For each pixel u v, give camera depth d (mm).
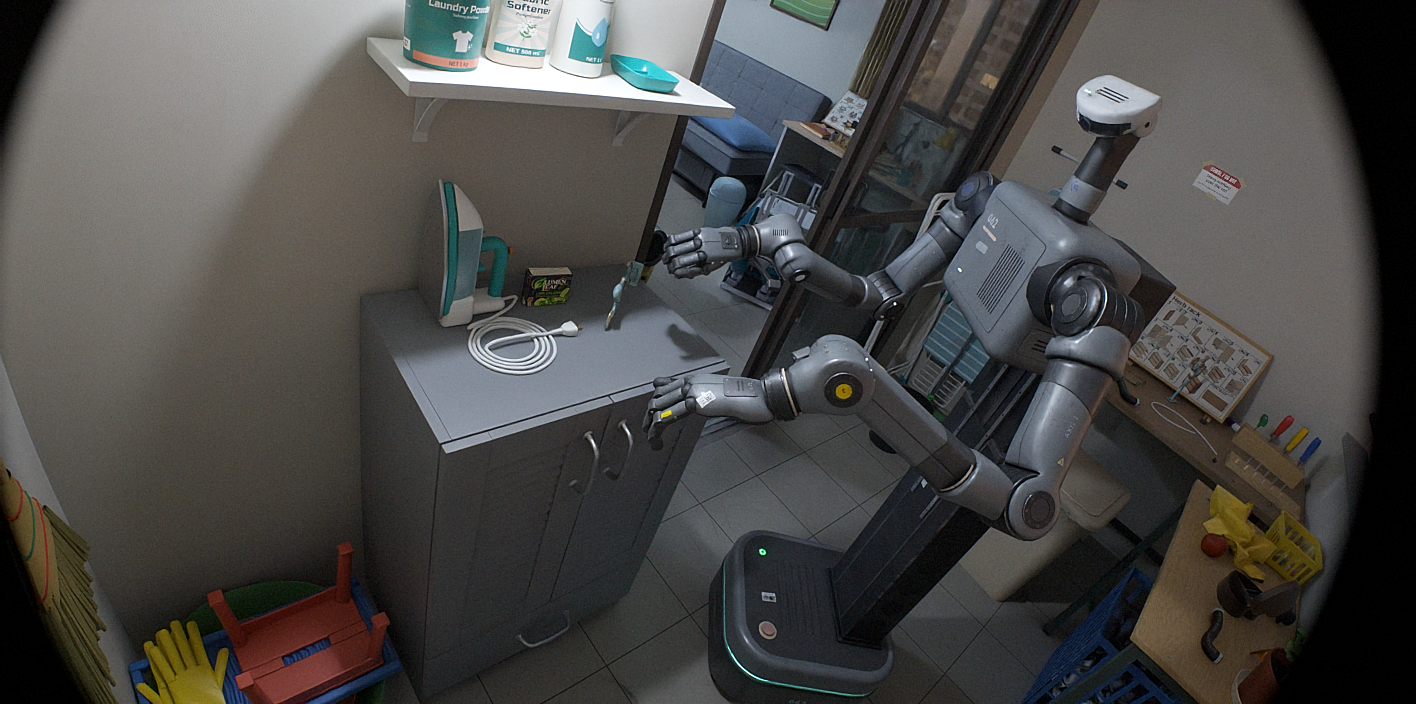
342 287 1033
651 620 1700
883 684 1731
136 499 995
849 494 2367
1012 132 2427
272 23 732
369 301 1039
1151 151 2197
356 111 873
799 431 2595
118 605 1089
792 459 2436
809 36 4441
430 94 740
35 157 624
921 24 1696
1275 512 1646
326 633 1221
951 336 2812
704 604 1792
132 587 1091
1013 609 2111
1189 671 1031
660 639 1661
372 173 946
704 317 3122
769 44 4721
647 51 1129
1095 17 2247
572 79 920
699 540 1978
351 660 1195
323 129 857
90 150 671
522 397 964
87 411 851
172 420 962
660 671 1585
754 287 3512
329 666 1170
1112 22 2205
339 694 1134
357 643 1227
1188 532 1418
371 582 1468
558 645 1562
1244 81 1905
